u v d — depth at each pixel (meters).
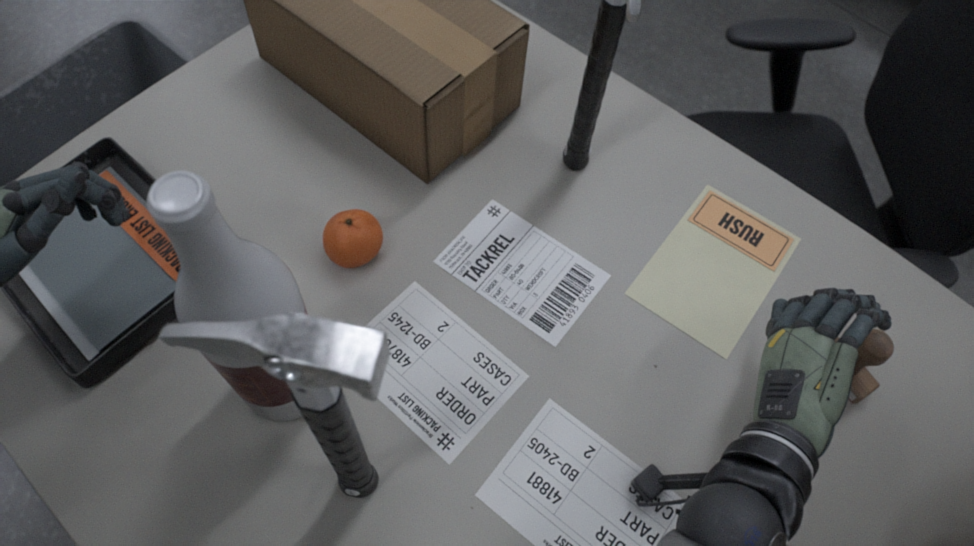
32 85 1.201
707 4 2.226
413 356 0.624
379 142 0.736
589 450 0.587
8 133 1.216
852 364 0.495
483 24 0.683
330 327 0.322
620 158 0.755
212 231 0.380
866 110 1.228
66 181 0.470
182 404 0.594
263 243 0.680
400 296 0.655
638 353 0.636
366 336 0.322
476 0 0.701
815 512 0.569
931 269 0.939
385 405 0.600
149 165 0.723
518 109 0.786
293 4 0.687
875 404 0.620
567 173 0.741
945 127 0.983
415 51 0.660
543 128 0.773
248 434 0.583
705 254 0.694
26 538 1.316
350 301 0.651
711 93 2.018
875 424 0.610
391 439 0.586
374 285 0.661
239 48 0.817
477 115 0.712
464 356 0.626
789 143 1.281
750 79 2.056
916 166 1.062
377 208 0.707
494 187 0.728
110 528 0.538
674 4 2.217
